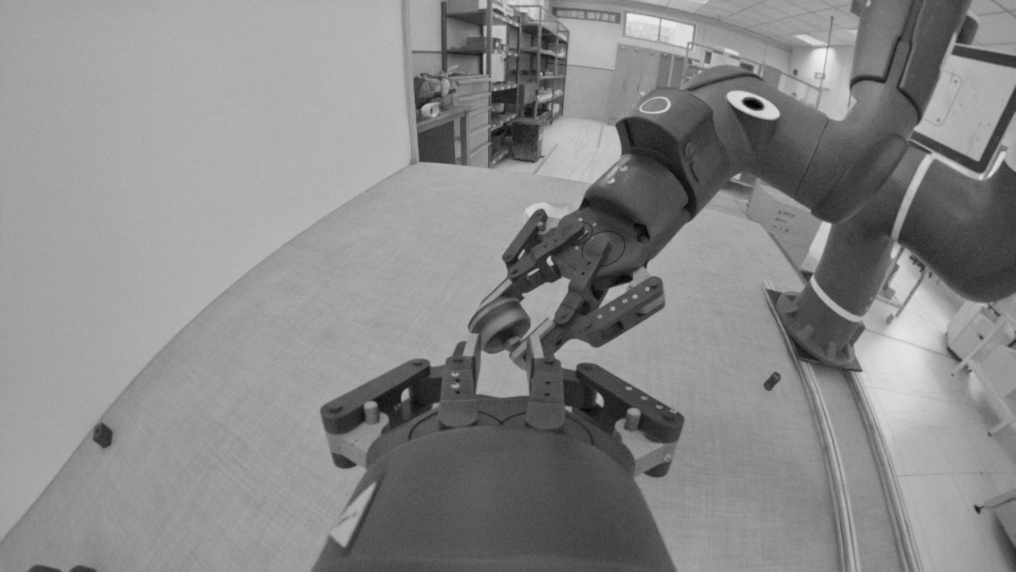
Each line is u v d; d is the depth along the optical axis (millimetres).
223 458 275
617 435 102
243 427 315
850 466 235
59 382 175
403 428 94
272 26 436
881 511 162
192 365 376
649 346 452
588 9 5086
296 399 361
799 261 1511
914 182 156
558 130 5205
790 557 177
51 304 169
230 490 246
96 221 236
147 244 342
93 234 234
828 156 147
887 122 99
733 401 363
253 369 390
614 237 213
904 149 99
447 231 716
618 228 215
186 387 342
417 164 1131
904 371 1001
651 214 194
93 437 196
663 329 480
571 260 221
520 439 54
